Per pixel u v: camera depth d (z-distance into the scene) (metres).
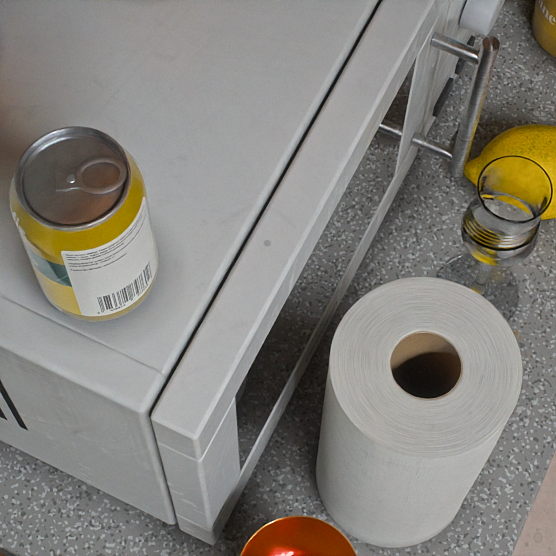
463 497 0.887
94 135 0.639
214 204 0.748
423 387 0.848
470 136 0.945
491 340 0.764
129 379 0.706
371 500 0.844
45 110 0.773
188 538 0.948
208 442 0.731
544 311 1.021
